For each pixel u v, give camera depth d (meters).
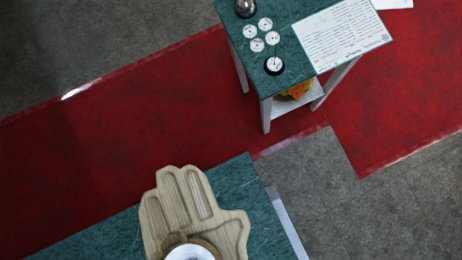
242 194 0.554
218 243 0.530
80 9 1.851
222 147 1.697
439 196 1.633
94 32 1.826
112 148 1.711
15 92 1.779
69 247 0.546
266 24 0.824
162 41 1.808
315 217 1.632
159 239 0.524
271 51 0.812
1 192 1.688
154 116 1.734
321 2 0.831
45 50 1.815
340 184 1.655
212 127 1.716
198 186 0.546
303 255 0.806
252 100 1.735
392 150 1.673
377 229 1.615
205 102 1.739
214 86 1.753
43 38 1.827
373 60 1.755
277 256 0.536
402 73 1.739
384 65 1.749
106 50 1.807
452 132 1.682
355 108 1.714
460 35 1.765
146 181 1.678
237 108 1.730
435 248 1.594
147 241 0.523
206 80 1.760
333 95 1.728
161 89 1.758
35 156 1.714
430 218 1.617
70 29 1.832
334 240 1.611
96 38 1.820
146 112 1.739
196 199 0.542
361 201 1.639
